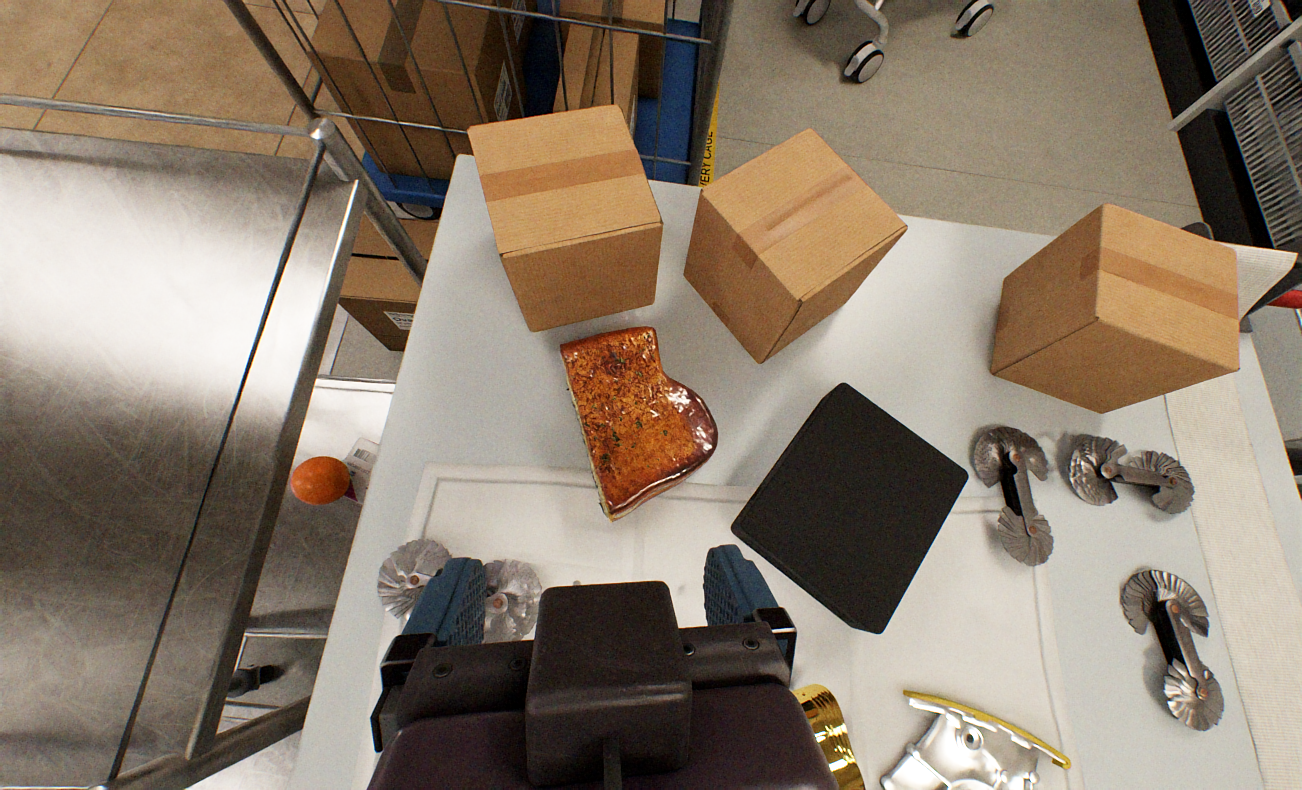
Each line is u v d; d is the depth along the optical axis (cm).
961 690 35.3
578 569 35.1
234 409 32.2
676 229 44.6
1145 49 194.9
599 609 11.7
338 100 101.7
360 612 32.9
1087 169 171.9
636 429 33.7
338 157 40.3
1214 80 178.0
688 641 13.8
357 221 43.0
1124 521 40.7
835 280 32.7
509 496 36.1
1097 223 36.8
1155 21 194.9
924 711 34.7
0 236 38.0
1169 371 35.8
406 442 36.5
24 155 40.2
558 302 36.8
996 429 41.0
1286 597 40.1
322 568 86.9
